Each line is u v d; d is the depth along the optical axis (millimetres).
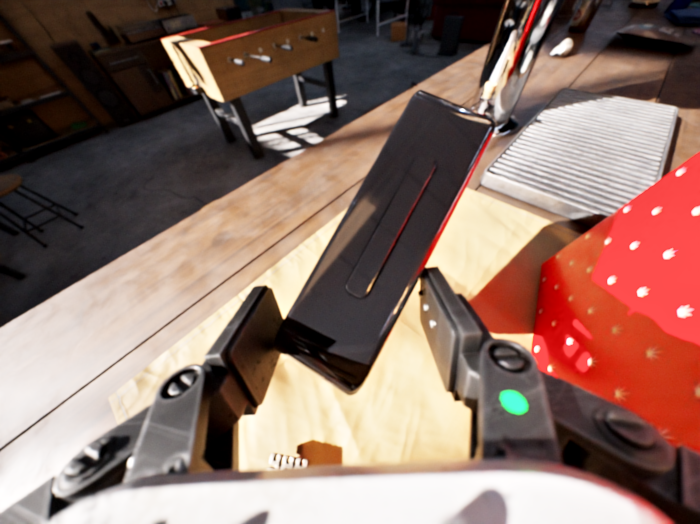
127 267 311
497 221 309
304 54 2122
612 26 822
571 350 169
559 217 306
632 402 117
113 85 3097
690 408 96
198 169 2340
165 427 51
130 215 1978
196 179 2233
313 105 3088
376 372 211
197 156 2502
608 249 180
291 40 1981
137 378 224
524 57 348
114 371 230
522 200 326
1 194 1528
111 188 2256
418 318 239
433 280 84
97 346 247
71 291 294
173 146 2688
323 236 316
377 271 86
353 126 505
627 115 401
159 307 270
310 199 367
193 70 1863
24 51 2336
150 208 2015
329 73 2450
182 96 3389
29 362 242
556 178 315
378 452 178
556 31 832
